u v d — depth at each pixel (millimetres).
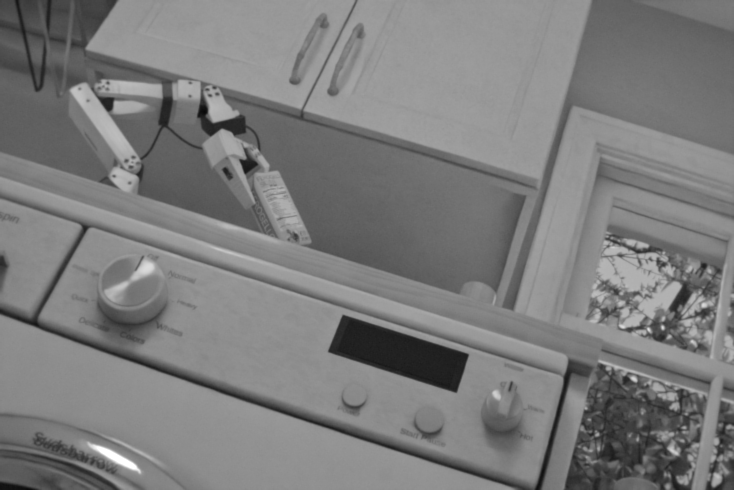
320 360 892
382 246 1777
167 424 855
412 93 1572
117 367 881
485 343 914
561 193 2040
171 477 783
